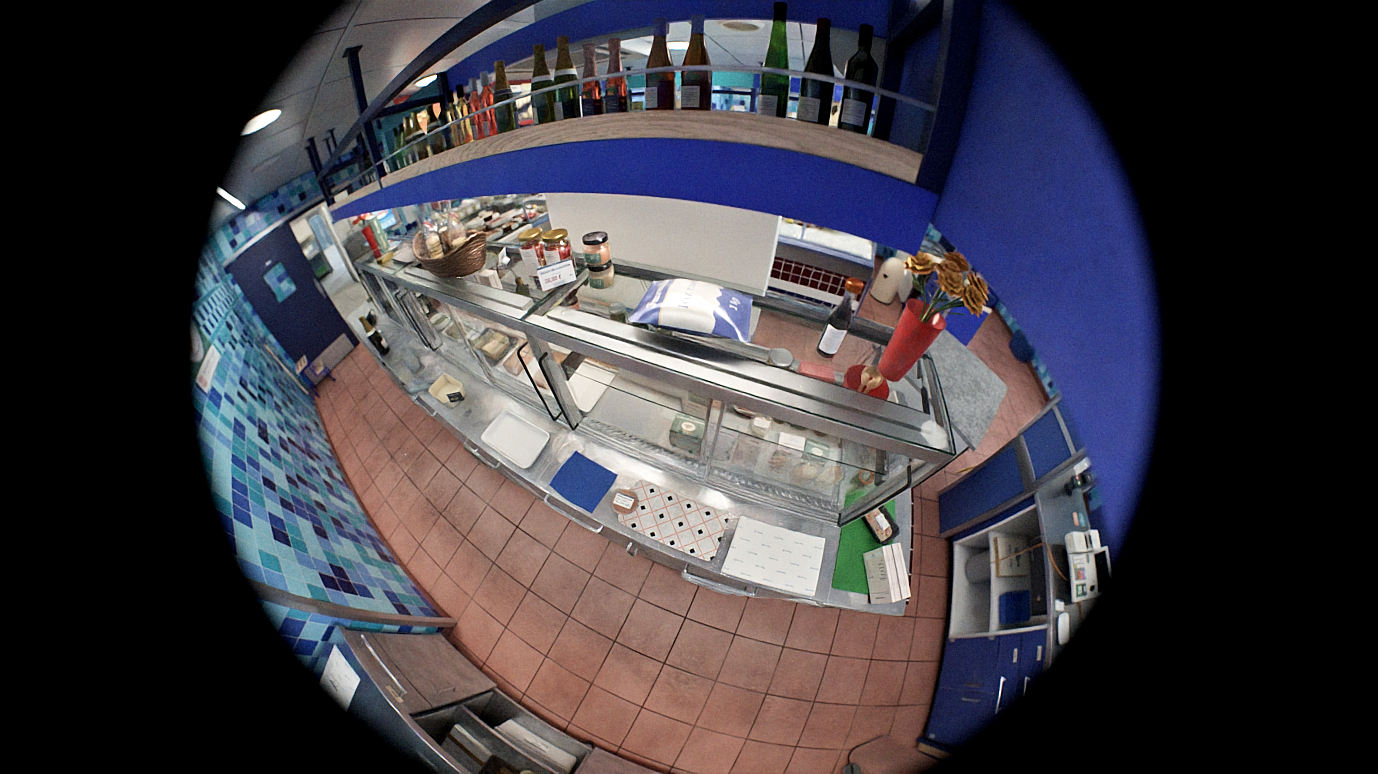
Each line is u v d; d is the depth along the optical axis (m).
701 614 1.247
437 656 0.674
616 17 0.493
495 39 0.815
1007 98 0.102
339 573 0.575
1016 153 0.114
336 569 0.577
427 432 1.986
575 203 1.430
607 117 0.373
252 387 0.747
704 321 0.573
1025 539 0.852
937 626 0.934
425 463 1.781
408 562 1.213
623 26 0.512
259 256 1.115
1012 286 0.138
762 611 1.240
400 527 1.373
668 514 0.856
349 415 1.981
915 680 0.721
